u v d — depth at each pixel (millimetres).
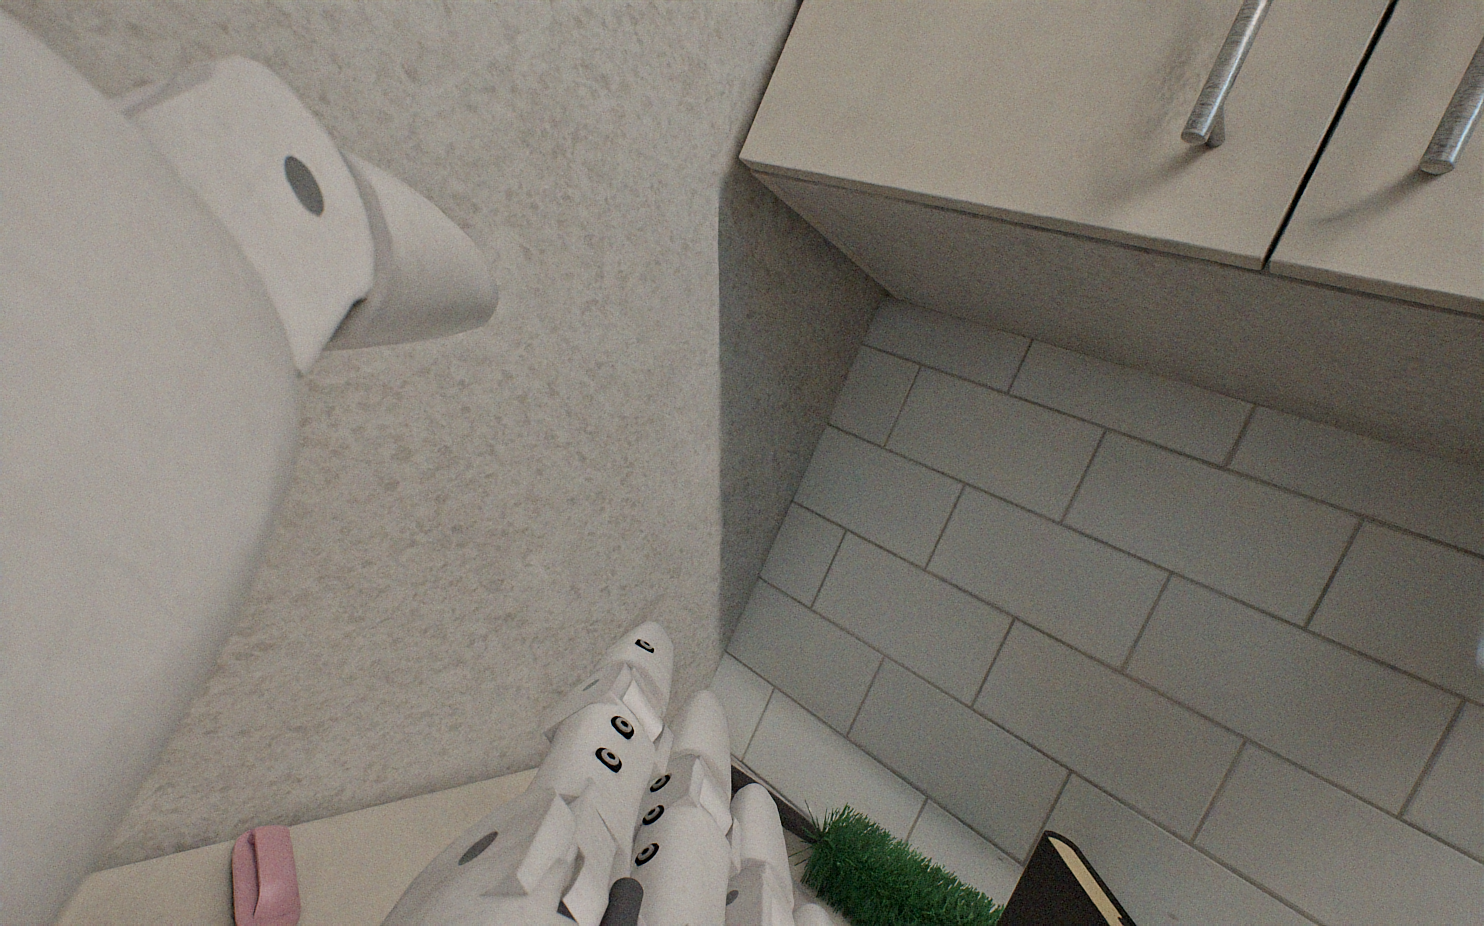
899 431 806
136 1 311
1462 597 539
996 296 638
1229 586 619
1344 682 568
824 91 530
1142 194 400
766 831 132
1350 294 359
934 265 624
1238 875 586
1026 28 452
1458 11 337
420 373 467
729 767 132
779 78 556
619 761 89
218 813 481
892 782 751
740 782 766
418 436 483
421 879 68
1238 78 383
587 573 654
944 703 735
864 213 563
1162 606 643
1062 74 435
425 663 559
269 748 490
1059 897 432
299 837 504
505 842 64
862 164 503
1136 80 411
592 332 556
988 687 714
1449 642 539
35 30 293
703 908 88
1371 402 499
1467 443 499
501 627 603
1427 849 529
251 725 474
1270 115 372
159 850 461
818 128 528
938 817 721
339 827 526
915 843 729
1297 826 571
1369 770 553
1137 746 638
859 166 504
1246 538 617
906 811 739
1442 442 519
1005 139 449
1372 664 561
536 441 556
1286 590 597
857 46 520
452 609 558
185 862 452
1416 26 344
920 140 481
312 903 461
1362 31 356
